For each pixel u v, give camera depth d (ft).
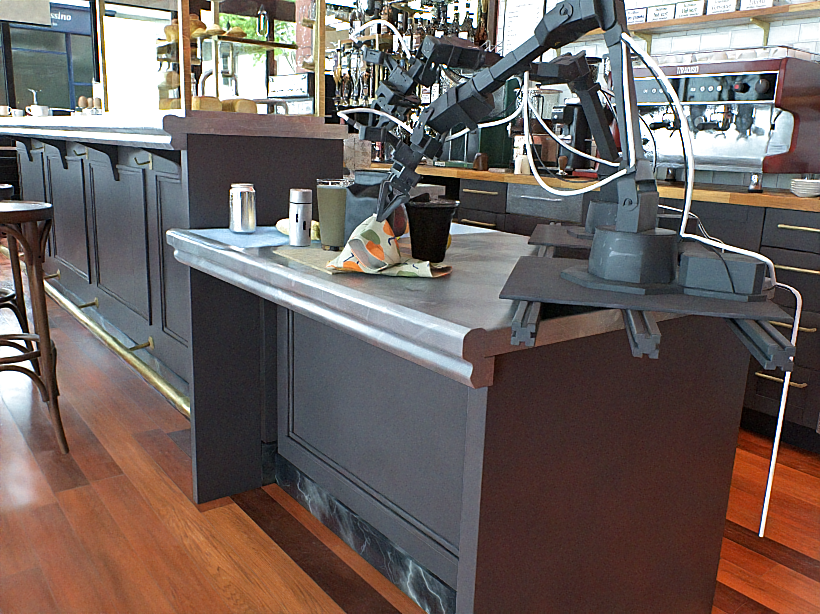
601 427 3.914
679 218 5.421
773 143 8.984
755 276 3.314
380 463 5.651
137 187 9.417
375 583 5.638
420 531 5.269
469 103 4.073
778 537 6.535
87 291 12.265
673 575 4.772
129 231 9.919
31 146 14.760
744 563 6.100
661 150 10.246
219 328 6.503
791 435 8.632
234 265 4.874
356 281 4.066
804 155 8.863
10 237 9.856
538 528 3.754
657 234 3.490
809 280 8.041
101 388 9.668
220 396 6.648
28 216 7.036
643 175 3.558
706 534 4.943
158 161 8.649
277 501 6.849
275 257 4.770
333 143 6.697
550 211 10.968
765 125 9.039
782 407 3.675
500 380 3.340
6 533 6.137
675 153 10.076
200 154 5.957
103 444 7.948
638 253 3.487
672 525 4.624
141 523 6.375
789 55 8.664
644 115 10.404
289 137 6.415
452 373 3.220
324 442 6.351
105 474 7.257
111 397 9.356
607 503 4.105
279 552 6.010
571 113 11.454
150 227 9.167
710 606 5.218
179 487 7.048
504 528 3.581
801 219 8.038
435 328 3.191
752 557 6.195
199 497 6.728
